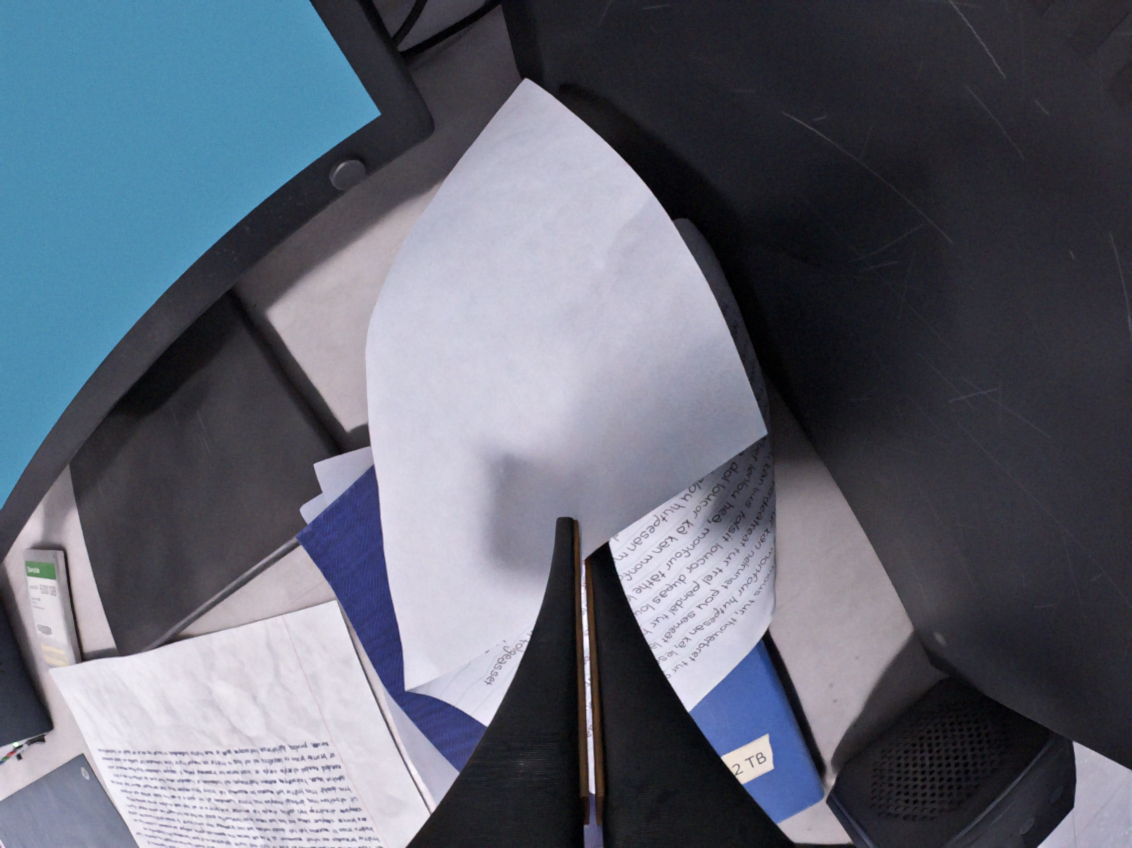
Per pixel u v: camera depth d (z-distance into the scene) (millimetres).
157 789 230
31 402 109
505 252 120
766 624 196
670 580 180
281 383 236
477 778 62
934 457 125
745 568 182
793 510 217
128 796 231
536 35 188
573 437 113
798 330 165
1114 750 64
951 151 65
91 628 249
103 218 89
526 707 73
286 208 131
